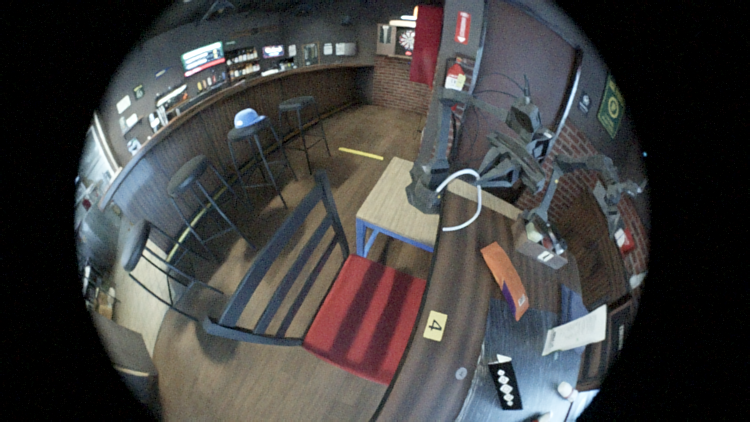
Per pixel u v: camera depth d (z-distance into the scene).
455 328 0.234
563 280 0.244
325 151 1.982
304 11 0.859
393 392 0.169
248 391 0.478
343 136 2.265
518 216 0.631
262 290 0.936
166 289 0.728
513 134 0.971
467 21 0.425
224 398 0.369
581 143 0.440
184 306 0.709
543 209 0.427
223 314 0.178
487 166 0.230
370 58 2.567
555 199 0.977
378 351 0.415
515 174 0.201
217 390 0.390
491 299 0.257
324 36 2.293
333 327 0.460
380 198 0.673
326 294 0.570
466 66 0.739
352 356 0.403
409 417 0.133
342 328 0.460
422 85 2.669
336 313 0.490
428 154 1.521
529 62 0.410
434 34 0.748
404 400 0.158
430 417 0.127
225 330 0.174
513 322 0.216
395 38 1.995
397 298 0.525
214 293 0.854
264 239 1.183
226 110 1.093
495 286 0.276
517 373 0.137
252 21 1.280
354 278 0.569
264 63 2.486
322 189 0.385
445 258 0.325
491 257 0.296
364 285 0.554
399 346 0.423
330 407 0.514
